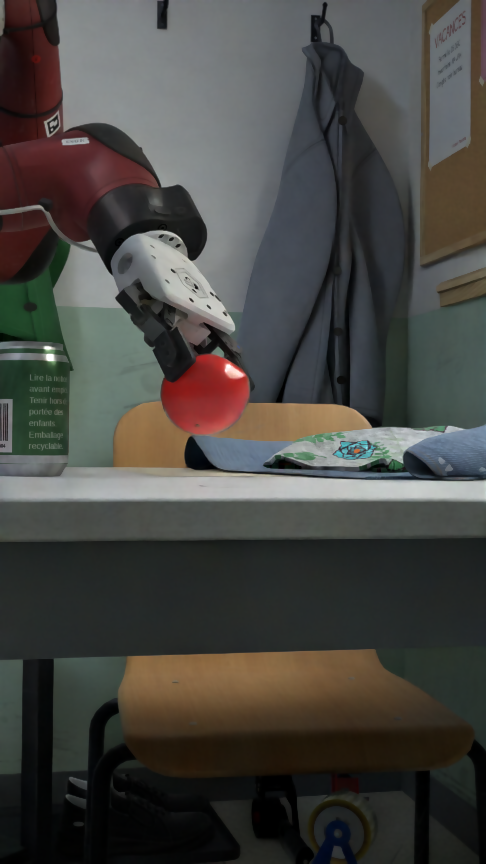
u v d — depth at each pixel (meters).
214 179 2.508
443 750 1.294
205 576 0.721
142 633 0.713
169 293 1.019
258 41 2.532
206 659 1.640
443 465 0.994
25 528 0.647
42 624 0.700
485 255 2.193
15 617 0.696
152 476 1.035
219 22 2.514
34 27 1.438
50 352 0.991
